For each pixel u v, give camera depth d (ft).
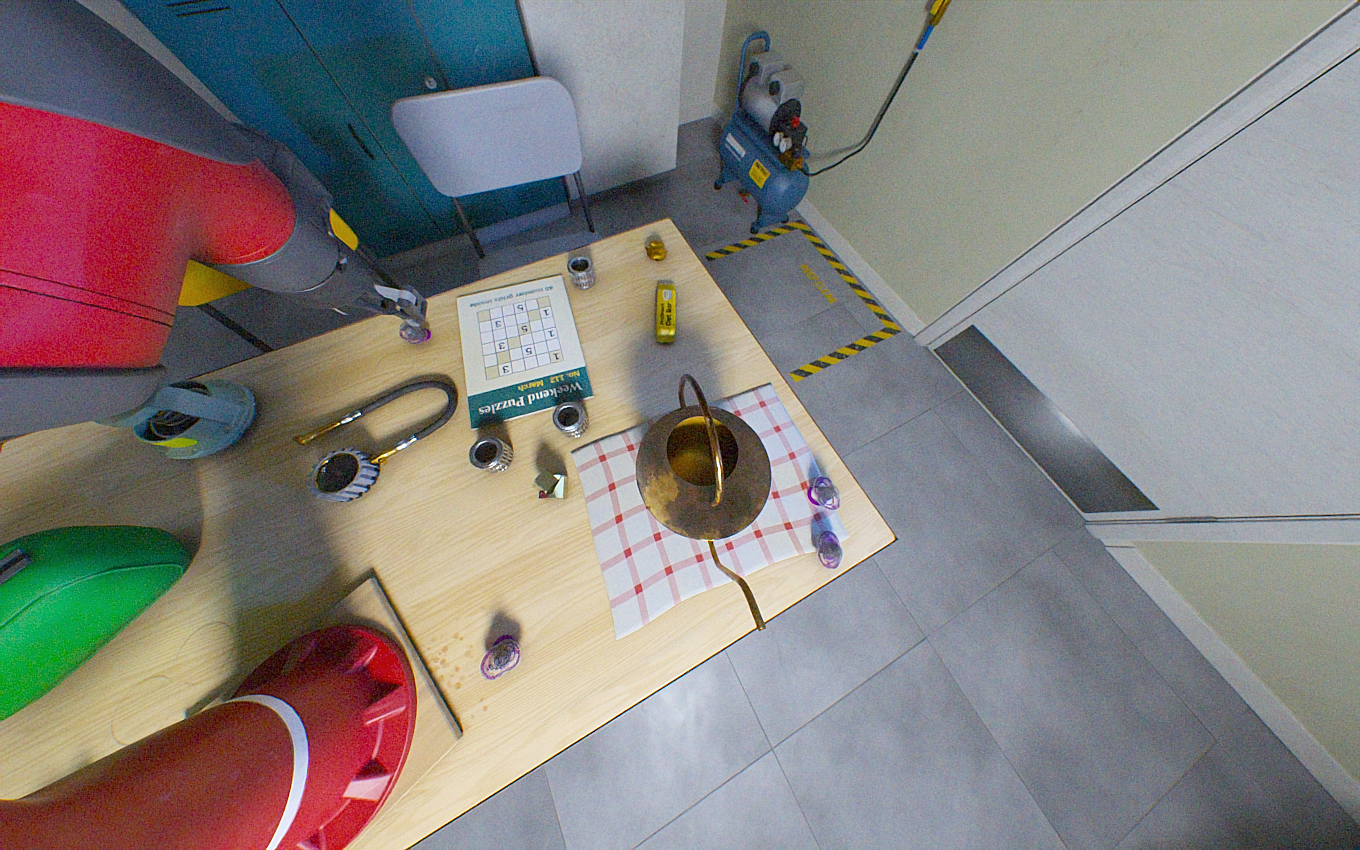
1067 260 3.097
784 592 1.362
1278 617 2.851
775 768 2.971
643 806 2.858
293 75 3.021
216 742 0.787
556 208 5.273
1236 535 2.843
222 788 0.737
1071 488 3.812
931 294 4.302
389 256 4.757
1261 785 3.003
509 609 1.318
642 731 3.046
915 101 3.616
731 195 5.788
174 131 0.515
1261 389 2.480
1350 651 2.601
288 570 1.351
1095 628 3.441
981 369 4.141
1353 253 2.016
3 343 0.407
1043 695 3.216
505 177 2.711
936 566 3.624
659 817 2.835
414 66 3.303
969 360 4.223
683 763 2.969
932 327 4.424
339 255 0.951
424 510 1.450
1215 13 2.079
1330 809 2.952
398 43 3.137
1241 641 3.106
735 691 3.173
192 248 0.593
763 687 3.188
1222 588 3.075
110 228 0.471
